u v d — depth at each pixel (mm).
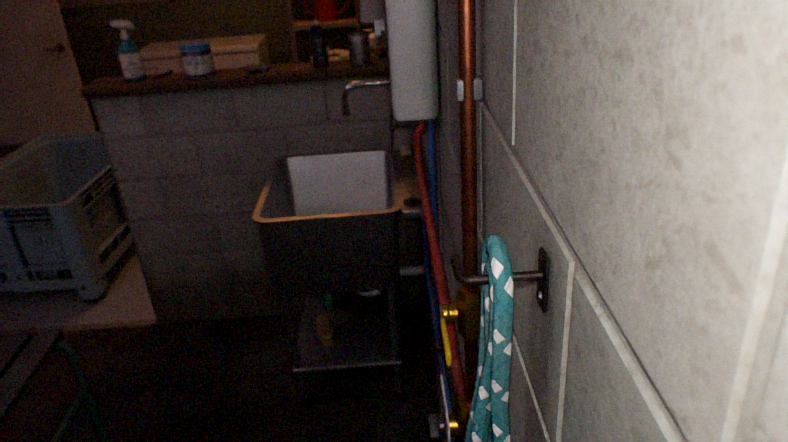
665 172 269
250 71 2608
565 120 415
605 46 330
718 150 224
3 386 1296
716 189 228
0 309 3413
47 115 5251
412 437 2380
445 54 1180
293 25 5551
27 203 3964
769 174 195
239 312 3167
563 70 411
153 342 3037
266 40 5964
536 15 470
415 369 2729
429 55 1297
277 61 6057
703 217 239
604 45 331
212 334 3063
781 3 183
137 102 2659
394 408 2525
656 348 294
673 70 254
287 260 2230
